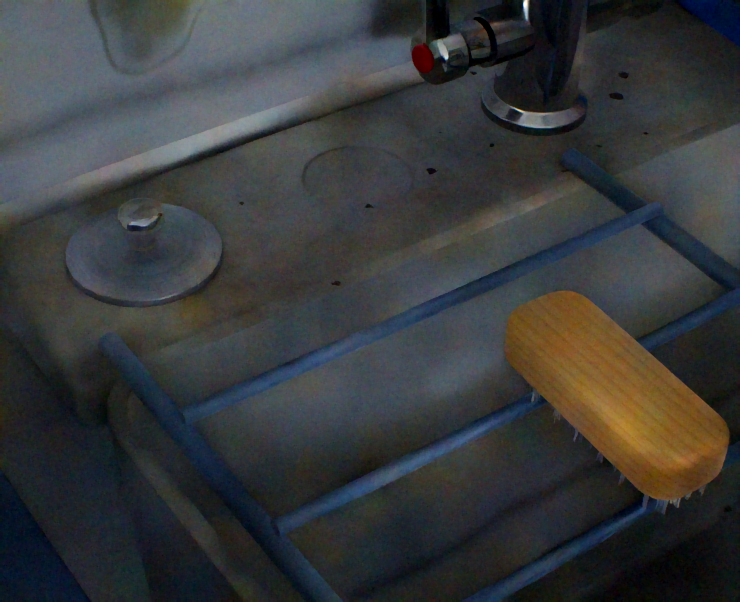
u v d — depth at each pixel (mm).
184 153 676
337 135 690
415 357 657
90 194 656
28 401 706
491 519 768
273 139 686
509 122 695
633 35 776
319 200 650
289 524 485
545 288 688
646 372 496
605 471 813
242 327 583
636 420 478
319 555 694
